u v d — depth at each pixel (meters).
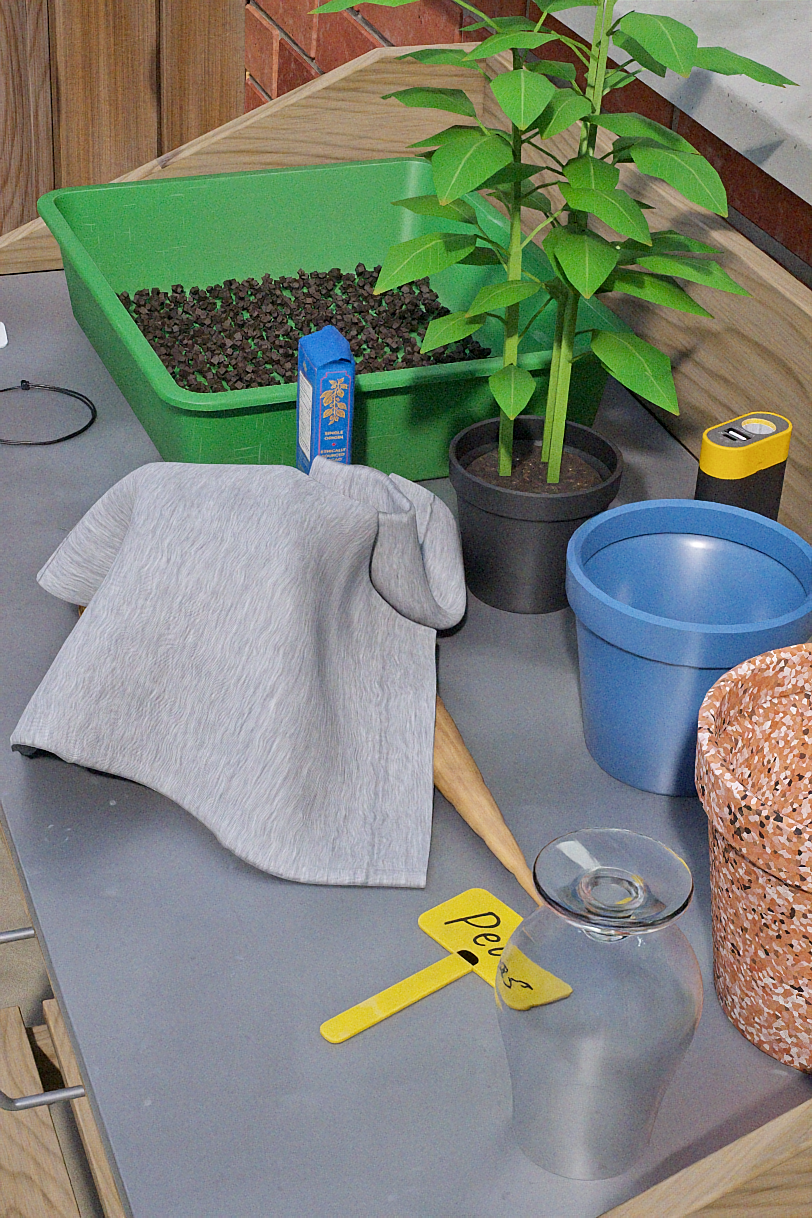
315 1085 0.769
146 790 0.914
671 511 0.954
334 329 1.054
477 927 0.844
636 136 1.001
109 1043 0.782
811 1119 0.680
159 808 0.903
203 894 0.857
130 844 0.882
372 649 0.954
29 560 1.072
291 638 0.880
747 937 0.767
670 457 1.204
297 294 1.339
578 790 0.929
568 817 0.912
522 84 0.880
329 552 0.909
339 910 0.852
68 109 2.056
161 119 2.098
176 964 0.820
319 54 1.850
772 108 1.050
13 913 2.155
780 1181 0.679
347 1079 0.772
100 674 0.874
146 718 0.884
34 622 1.023
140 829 0.891
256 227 1.355
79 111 2.060
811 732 0.823
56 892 0.853
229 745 0.877
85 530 0.947
